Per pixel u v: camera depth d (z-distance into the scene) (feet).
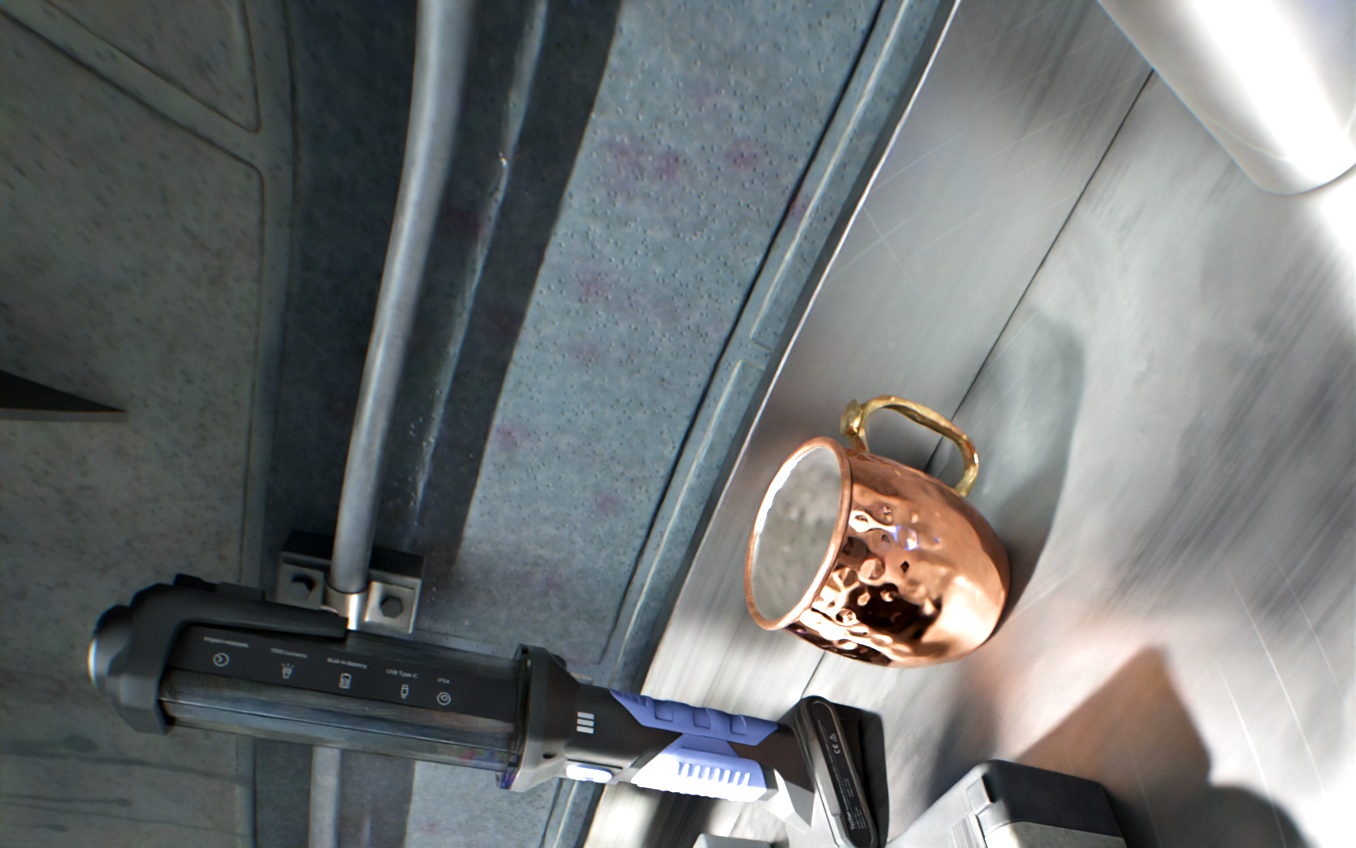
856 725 1.395
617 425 1.162
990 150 0.962
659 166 0.912
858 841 1.280
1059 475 1.048
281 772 1.348
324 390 0.952
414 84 0.679
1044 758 1.021
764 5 0.816
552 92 0.810
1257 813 0.758
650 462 1.226
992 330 1.173
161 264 0.790
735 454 1.208
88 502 0.919
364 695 0.923
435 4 0.641
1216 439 0.833
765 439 1.190
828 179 0.997
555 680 1.078
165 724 0.822
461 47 0.666
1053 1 0.847
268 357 0.902
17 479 0.876
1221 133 0.698
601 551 1.306
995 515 1.156
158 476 0.932
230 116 0.736
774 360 1.132
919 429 1.265
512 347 1.018
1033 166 0.994
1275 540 0.763
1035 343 1.114
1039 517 1.075
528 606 1.326
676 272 1.026
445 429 1.063
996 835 0.784
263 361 0.903
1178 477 0.877
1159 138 0.921
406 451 1.062
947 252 1.059
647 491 1.260
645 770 1.162
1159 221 0.916
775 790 1.289
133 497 0.936
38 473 0.879
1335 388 0.706
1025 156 0.980
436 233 0.776
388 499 1.100
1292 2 0.560
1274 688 0.755
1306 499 0.734
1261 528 0.779
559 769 1.114
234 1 0.694
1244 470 0.799
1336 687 0.697
